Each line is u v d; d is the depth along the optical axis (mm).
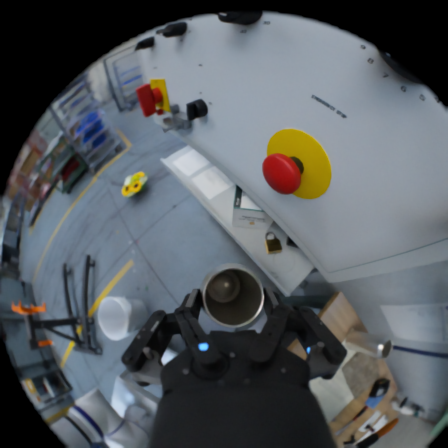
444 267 145
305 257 431
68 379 744
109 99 1742
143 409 417
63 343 871
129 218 1275
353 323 449
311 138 96
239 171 216
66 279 954
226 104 118
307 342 105
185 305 133
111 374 973
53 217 1084
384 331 465
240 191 331
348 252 161
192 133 214
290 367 71
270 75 61
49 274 972
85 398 197
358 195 104
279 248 404
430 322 222
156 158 1425
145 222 1291
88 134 827
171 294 1222
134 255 1229
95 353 904
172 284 1237
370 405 396
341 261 182
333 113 64
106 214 1245
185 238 1313
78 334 904
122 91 1045
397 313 354
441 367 159
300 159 123
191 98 133
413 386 359
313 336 97
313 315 114
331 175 112
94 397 237
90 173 1288
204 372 67
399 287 307
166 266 1254
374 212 101
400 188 66
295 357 78
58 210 1119
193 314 128
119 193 1302
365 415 383
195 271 1279
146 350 73
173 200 1359
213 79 88
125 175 1345
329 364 76
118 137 1444
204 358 67
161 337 109
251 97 94
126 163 1374
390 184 72
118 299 849
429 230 59
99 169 1316
